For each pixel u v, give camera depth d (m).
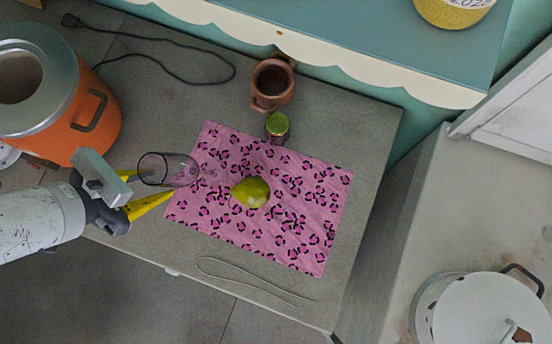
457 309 0.682
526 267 0.820
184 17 0.489
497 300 0.680
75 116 0.740
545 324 0.682
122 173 0.628
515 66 0.623
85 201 0.529
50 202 0.481
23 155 0.834
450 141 0.882
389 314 0.801
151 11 0.965
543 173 0.864
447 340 0.674
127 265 1.647
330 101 0.947
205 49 0.981
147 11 0.972
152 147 0.925
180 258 0.866
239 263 0.863
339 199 0.892
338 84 0.959
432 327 0.684
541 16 0.571
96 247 1.665
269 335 1.580
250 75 0.964
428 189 0.858
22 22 0.726
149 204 0.611
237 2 0.439
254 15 0.435
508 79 0.631
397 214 1.002
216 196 0.896
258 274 0.857
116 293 1.622
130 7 0.985
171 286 1.626
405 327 0.795
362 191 0.897
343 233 0.876
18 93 0.801
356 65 0.448
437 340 0.678
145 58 0.977
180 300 1.613
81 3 1.013
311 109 0.943
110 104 0.858
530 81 0.639
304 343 1.573
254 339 1.578
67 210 0.494
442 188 0.858
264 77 0.936
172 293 1.620
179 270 0.861
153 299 1.615
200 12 0.465
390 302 0.807
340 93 0.952
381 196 1.295
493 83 0.748
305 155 0.916
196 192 0.898
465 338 0.667
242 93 0.954
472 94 0.421
